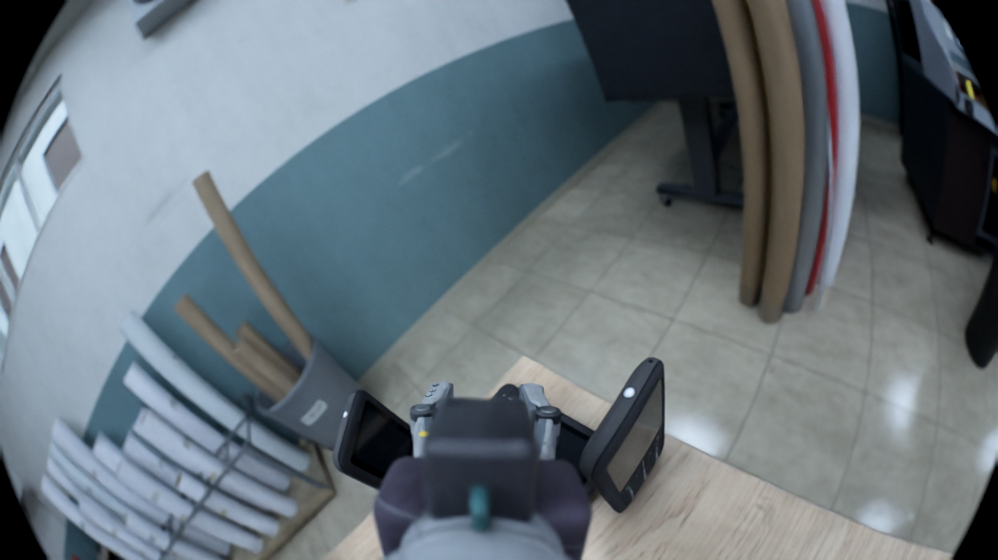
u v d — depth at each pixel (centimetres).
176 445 79.3
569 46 203.1
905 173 81.9
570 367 132.6
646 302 138.1
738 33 48.5
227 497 101.0
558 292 167.8
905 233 73.0
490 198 200.0
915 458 29.0
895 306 64.4
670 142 235.1
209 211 86.2
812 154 56.9
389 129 148.1
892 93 86.4
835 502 45.7
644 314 134.2
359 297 163.9
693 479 17.2
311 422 118.1
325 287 150.5
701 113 117.5
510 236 217.6
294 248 135.4
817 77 41.4
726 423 86.3
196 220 99.9
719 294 121.7
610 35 93.0
